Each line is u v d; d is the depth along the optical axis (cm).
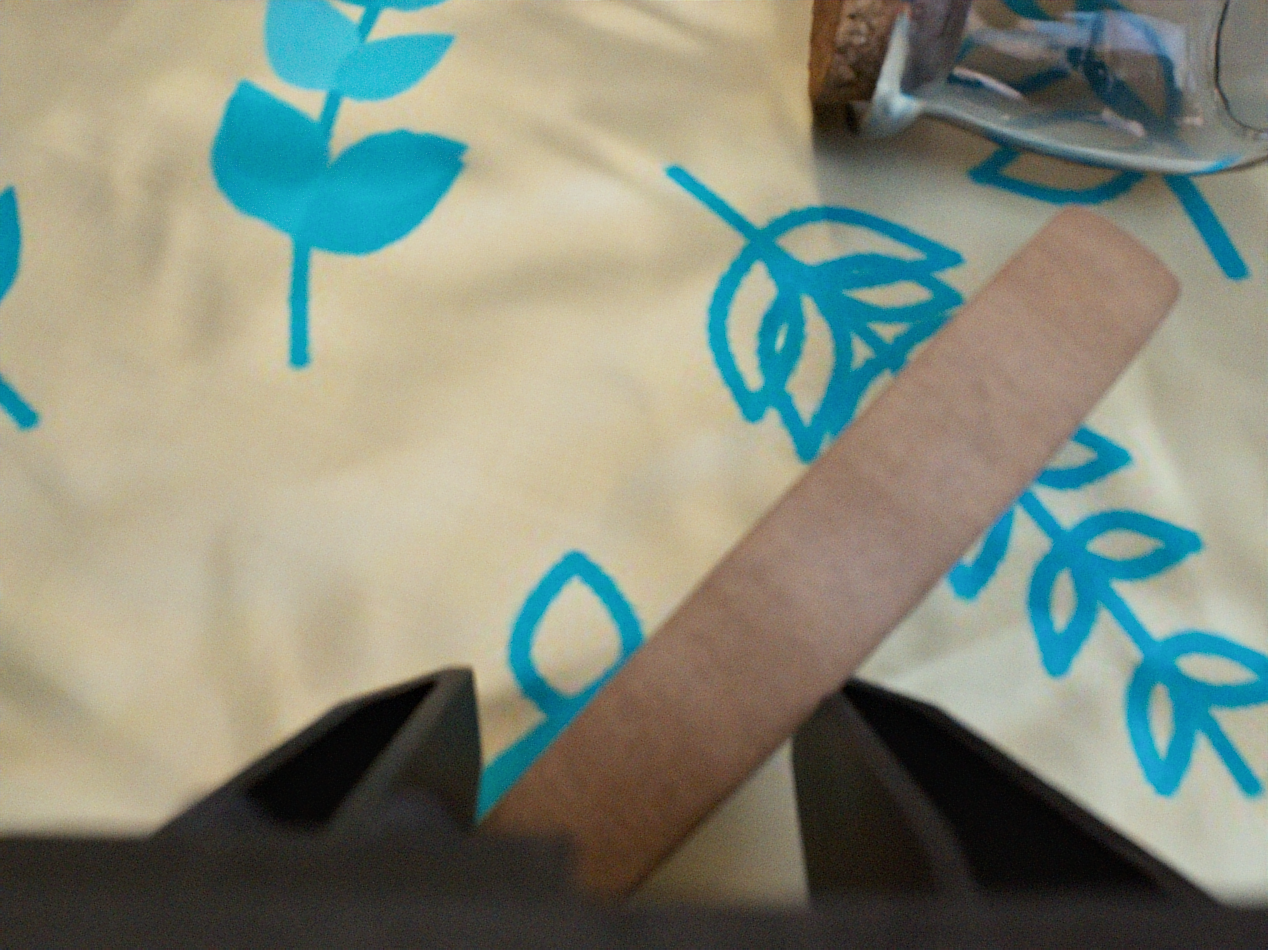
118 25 17.0
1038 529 14.0
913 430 8.5
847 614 8.2
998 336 8.8
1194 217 16.2
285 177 15.9
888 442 8.5
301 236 15.5
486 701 12.9
